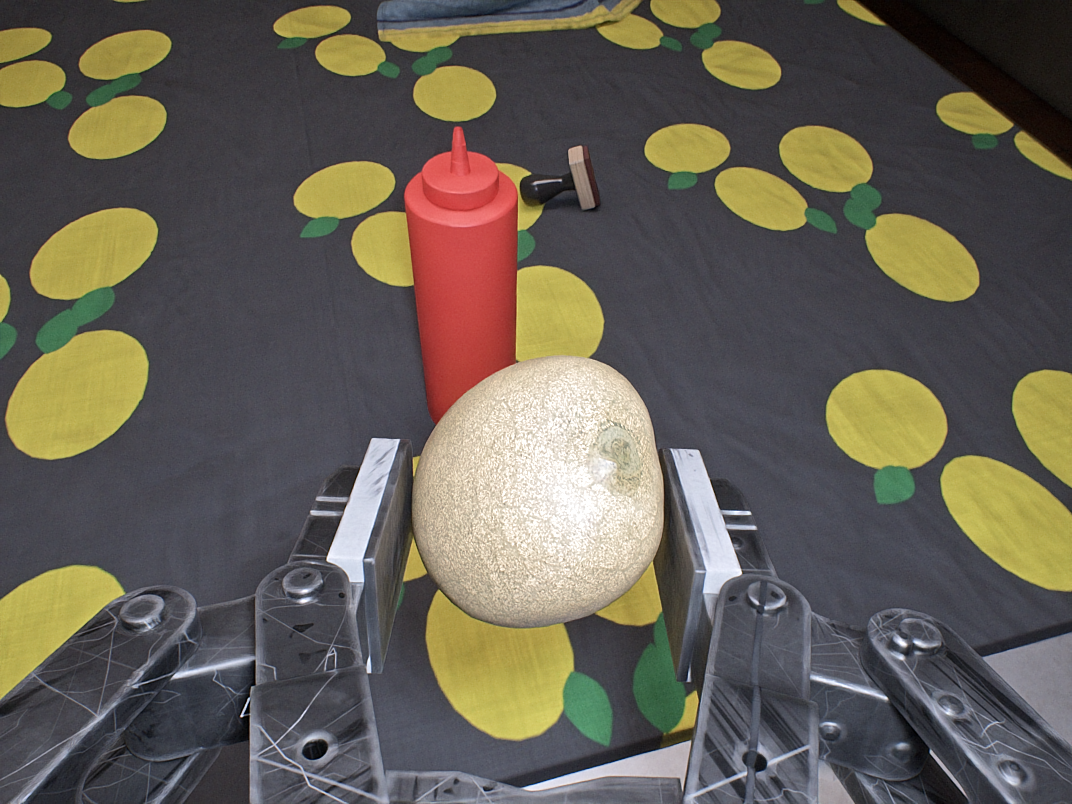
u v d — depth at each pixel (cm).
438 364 44.0
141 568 41.7
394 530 12.9
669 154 70.8
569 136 72.3
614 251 61.2
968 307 58.1
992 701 9.2
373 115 73.7
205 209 63.0
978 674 9.5
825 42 87.4
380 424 48.8
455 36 85.3
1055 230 65.0
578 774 35.7
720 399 51.2
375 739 7.8
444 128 72.5
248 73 78.3
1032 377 53.5
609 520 11.9
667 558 13.3
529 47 84.2
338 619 9.9
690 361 53.4
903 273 60.5
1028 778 8.3
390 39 83.9
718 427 49.6
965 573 43.2
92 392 49.8
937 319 57.1
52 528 43.1
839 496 46.3
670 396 51.2
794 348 54.6
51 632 39.2
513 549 12.1
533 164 69.0
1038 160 72.3
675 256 61.0
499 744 36.3
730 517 13.1
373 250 60.3
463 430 13.1
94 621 9.7
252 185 65.5
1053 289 59.8
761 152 71.6
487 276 39.1
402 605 40.8
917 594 42.2
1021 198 68.0
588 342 54.3
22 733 8.2
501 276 39.8
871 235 63.7
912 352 54.7
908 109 77.9
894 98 79.3
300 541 12.0
